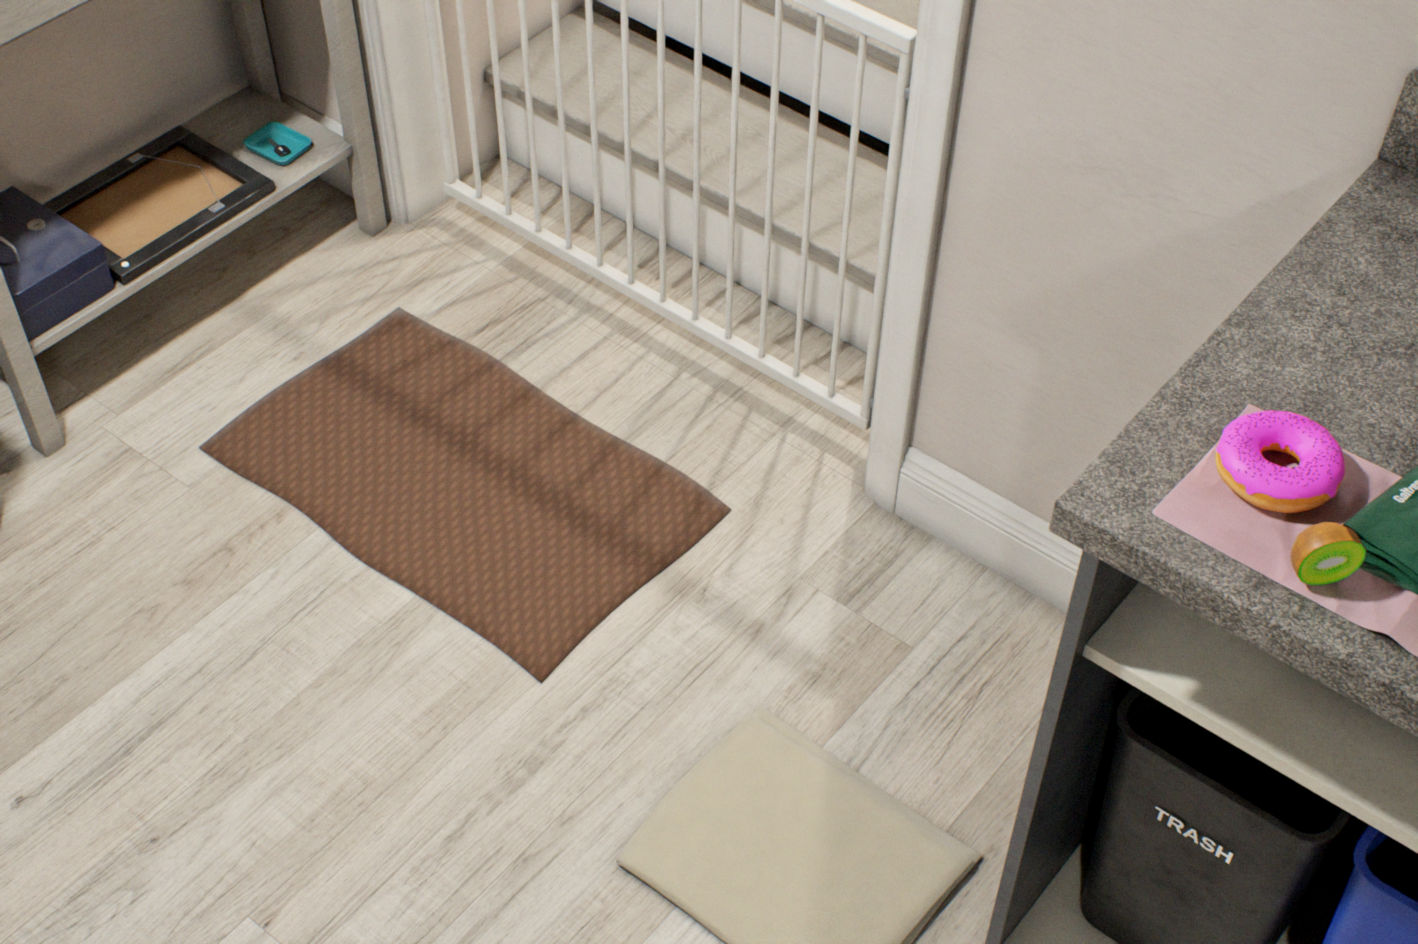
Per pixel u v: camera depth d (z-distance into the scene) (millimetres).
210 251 3167
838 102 3107
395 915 2333
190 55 3072
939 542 2757
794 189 3004
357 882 2364
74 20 2861
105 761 2481
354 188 3143
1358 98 1907
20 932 2316
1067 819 2150
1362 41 1869
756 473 2845
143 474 2824
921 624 2653
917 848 2382
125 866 2377
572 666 2594
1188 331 2230
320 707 2542
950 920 2340
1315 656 1504
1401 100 1861
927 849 2381
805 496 2815
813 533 2765
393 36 2961
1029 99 2177
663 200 2828
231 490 2805
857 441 2894
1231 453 1591
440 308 3083
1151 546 1563
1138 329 2279
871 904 2327
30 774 2467
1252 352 1723
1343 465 1588
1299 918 2232
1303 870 1901
